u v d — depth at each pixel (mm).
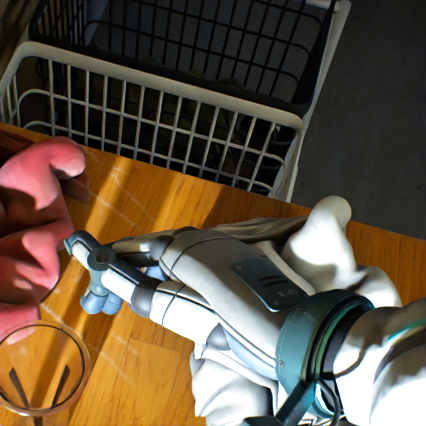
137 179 858
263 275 511
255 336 484
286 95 2127
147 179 859
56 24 1377
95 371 753
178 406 747
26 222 770
